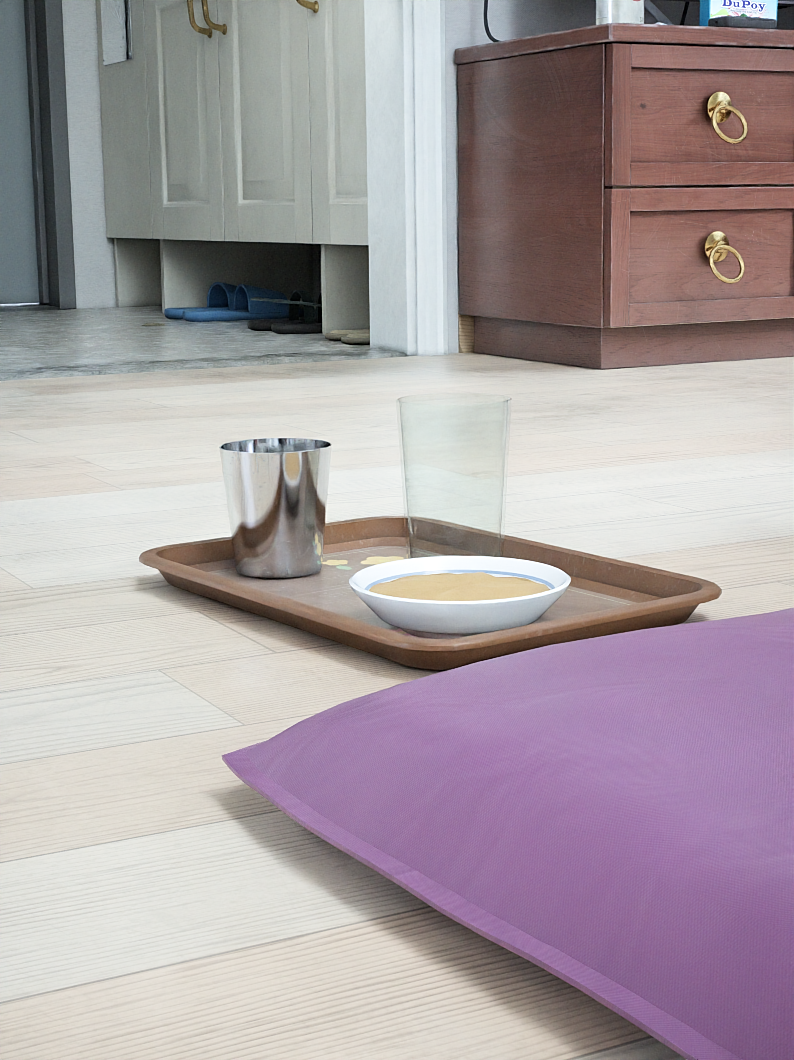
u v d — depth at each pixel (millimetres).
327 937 563
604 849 517
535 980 529
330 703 827
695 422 1848
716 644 700
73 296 4092
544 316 2515
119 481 1507
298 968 540
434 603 896
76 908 589
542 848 535
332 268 3142
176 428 1862
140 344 3012
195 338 3131
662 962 479
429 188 2662
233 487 1077
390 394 2163
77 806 689
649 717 601
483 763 588
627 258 2372
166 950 555
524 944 513
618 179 2345
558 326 2522
